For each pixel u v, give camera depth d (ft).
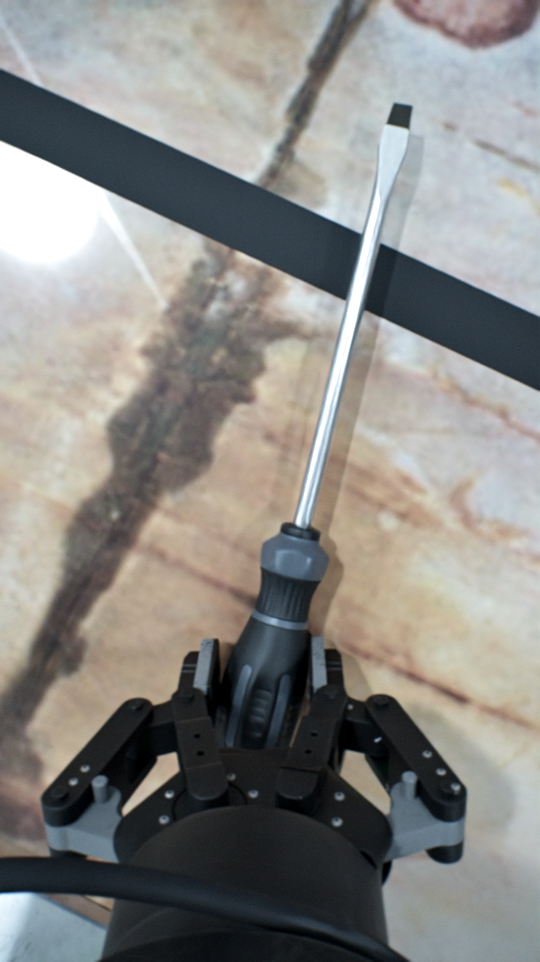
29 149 1.167
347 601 1.166
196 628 1.175
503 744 1.162
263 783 0.861
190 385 1.167
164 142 1.160
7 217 1.172
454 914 1.170
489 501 1.155
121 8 1.158
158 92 1.159
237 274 1.161
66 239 1.169
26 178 1.169
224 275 1.162
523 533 1.154
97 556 1.178
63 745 1.186
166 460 1.171
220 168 1.158
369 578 1.164
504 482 1.153
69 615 1.182
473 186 1.145
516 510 1.153
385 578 1.163
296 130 1.153
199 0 1.154
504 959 1.169
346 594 1.165
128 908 0.663
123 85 1.161
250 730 1.067
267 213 1.157
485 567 1.157
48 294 1.172
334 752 0.926
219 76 1.155
